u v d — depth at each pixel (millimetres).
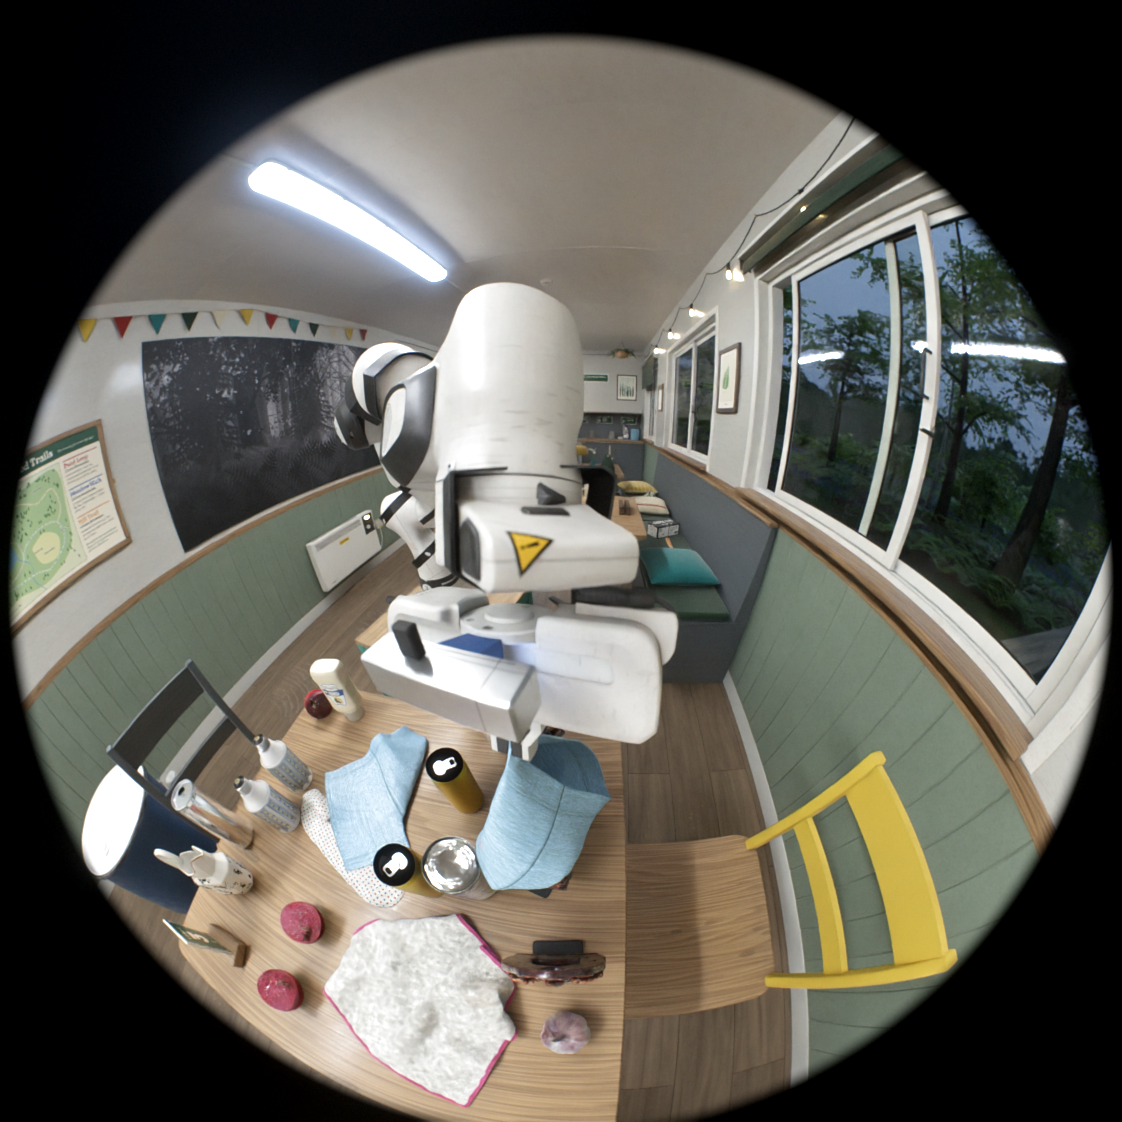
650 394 4048
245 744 997
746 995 179
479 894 240
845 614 653
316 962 124
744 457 1306
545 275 1609
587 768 343
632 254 1252
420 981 149
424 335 2707
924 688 345
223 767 835
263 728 1116
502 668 122
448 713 122
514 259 1337
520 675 118
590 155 435
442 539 151
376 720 517
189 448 810
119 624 484
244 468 1237
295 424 1575
